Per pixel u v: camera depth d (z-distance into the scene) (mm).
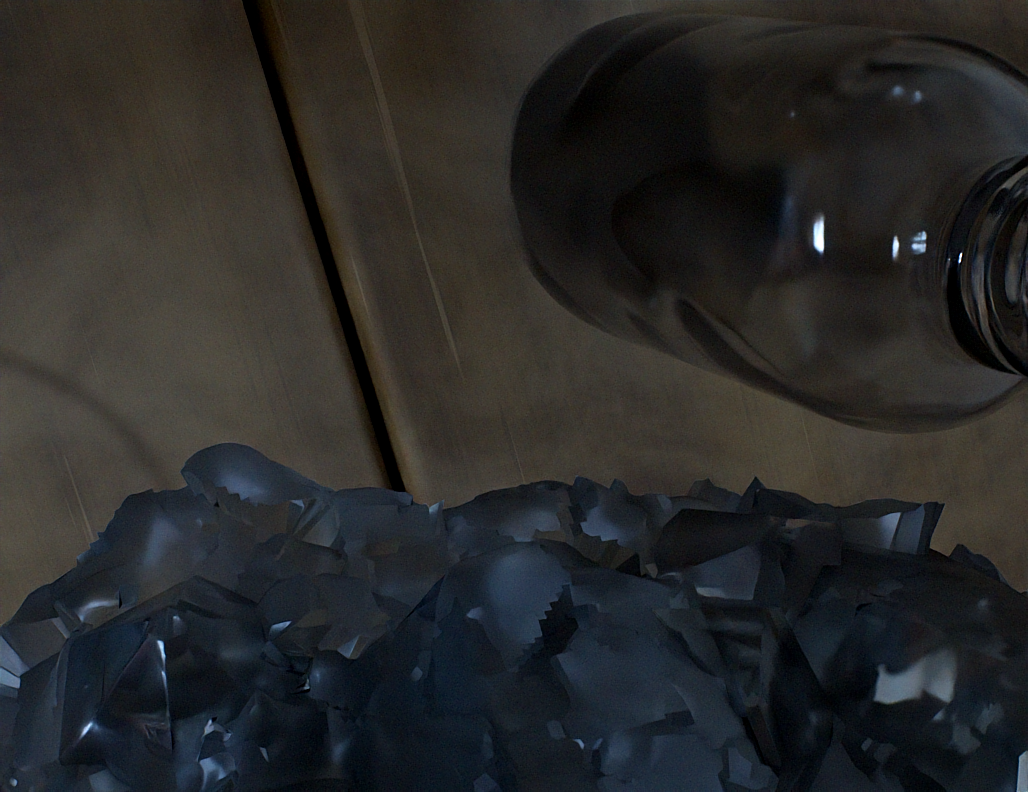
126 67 247
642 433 284
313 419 265
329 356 264
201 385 258
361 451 268
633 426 283
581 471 281
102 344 252
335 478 267
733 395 288
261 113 255
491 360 273
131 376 255
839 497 298
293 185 259
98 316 252
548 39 268
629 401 282
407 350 268
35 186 246
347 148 260
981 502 308
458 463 274
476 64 265
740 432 290
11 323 248
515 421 276
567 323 276
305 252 261
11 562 253
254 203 257
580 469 281
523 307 274
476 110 266
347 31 257
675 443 286
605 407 281
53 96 245
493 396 274
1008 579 313
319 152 260
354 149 261
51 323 250
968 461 306
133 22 247
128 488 257
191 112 252
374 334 267
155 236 253
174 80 250
